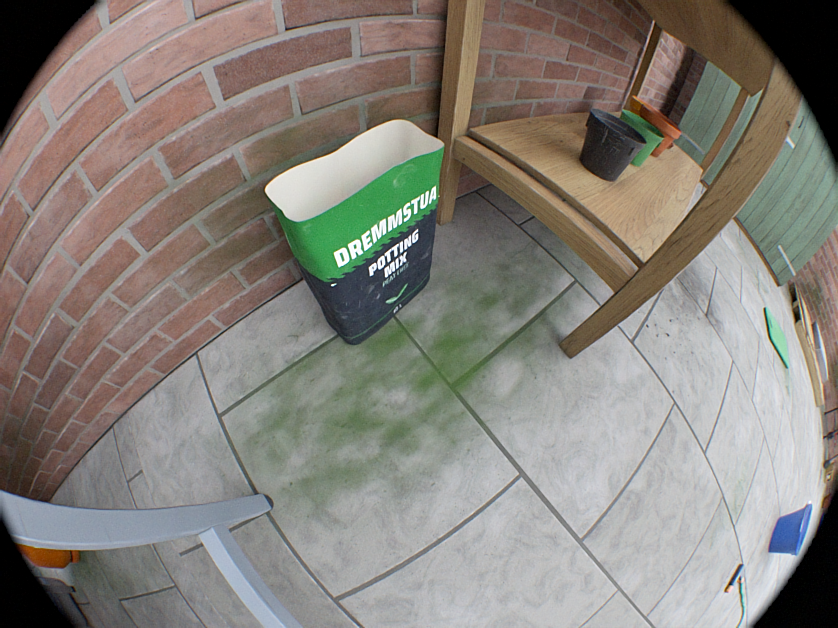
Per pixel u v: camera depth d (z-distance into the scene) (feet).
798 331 2.037
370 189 0.963
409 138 1.248
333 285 1.236
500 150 1.521
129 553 0.955
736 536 0.893
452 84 1.277
